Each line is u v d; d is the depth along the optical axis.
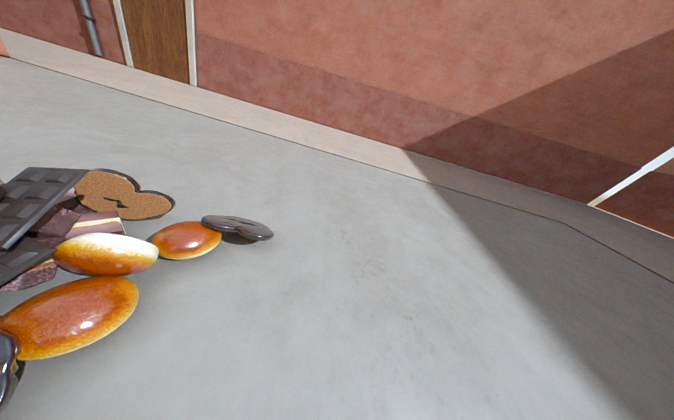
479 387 0.282
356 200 0.781
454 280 0.490
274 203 0.587
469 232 0.803
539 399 0.289
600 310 0.548
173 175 0.574
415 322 0.350
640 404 0.326
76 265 0.219
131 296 0.229
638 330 0.512
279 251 0.415
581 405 0.298
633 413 0.309
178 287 0.293
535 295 0.527
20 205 0.208
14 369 0.159
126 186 0.332
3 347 0.160
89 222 0.296
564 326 0.448
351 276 0.407
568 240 1.096
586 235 1.311
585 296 0.594
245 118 1.784
